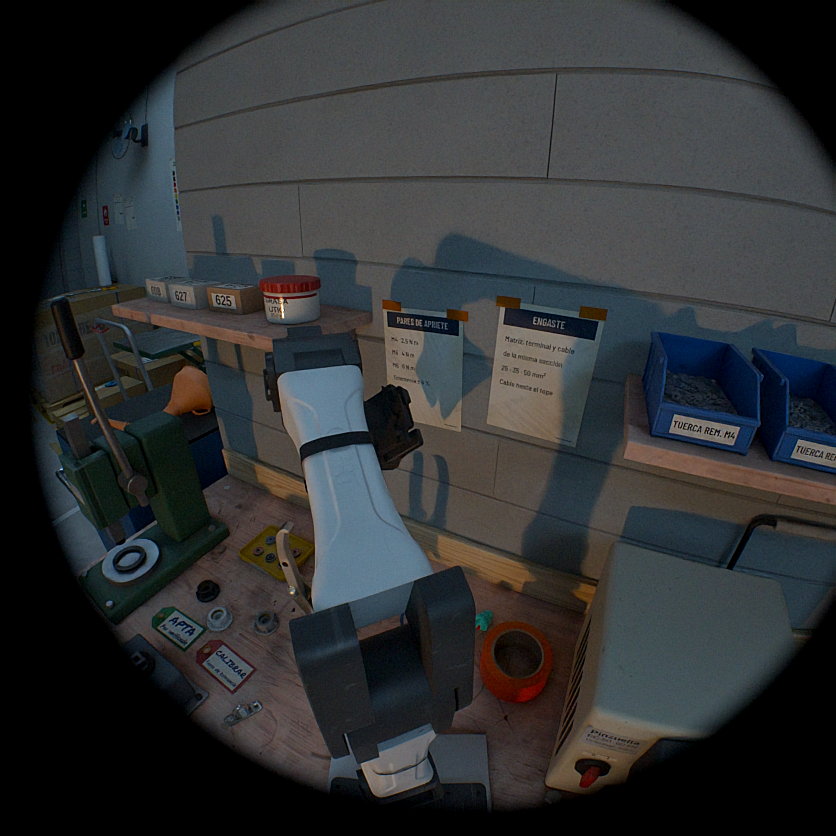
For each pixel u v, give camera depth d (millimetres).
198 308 612
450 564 766
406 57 480
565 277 508
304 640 158
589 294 503
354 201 589
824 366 388
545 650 564
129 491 565
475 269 552
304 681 153
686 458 330
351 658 162
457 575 196
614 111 416
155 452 640
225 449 968
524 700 527
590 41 395
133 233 3228
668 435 349
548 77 428
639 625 395
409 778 278
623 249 468
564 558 674
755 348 416
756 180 383
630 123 414
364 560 195
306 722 478
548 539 673
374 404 467
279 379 285
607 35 386
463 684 205
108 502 564
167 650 537
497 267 539
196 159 688
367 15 474
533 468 632
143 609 598
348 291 653
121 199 3153
